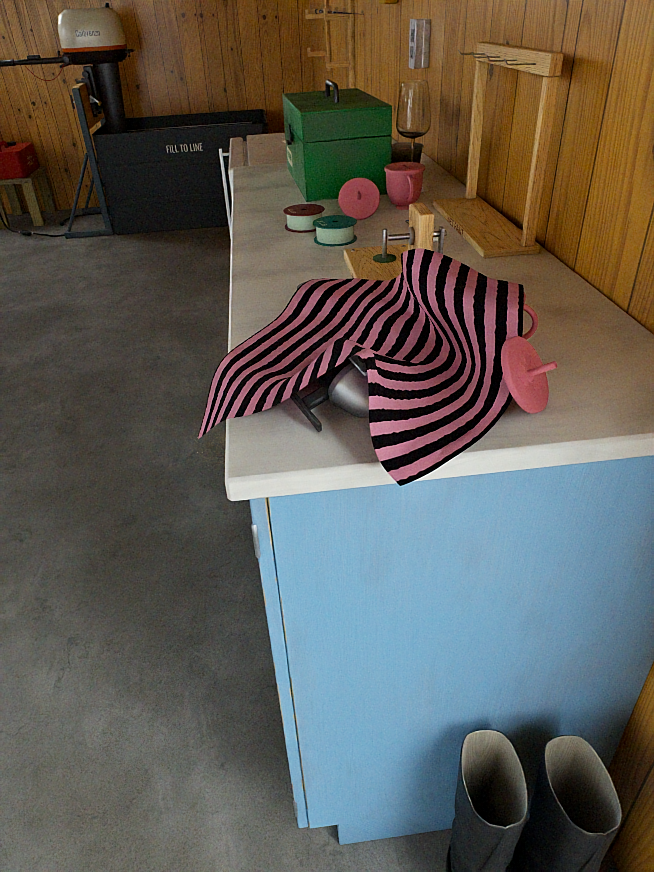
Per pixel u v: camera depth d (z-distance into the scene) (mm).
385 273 986
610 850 1095
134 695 1390
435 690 873
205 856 1120
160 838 1148
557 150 1028
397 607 762
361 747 936
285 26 4377
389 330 827
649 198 800
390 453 604
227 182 4148
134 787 1226
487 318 705
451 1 1462
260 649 1474
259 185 1579
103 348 2836
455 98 1503
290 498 645
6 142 4461
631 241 848
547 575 760
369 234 1210
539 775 894
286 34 4405
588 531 723
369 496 655
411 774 999
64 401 2463
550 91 935
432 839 1125
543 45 1039
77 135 4616
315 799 1011
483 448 627
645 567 772
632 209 839
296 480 613
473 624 798
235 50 4425
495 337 693
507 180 1244
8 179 4360
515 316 703
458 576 742
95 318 3119
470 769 958
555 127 1027
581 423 654
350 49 2766
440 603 767
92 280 3565
